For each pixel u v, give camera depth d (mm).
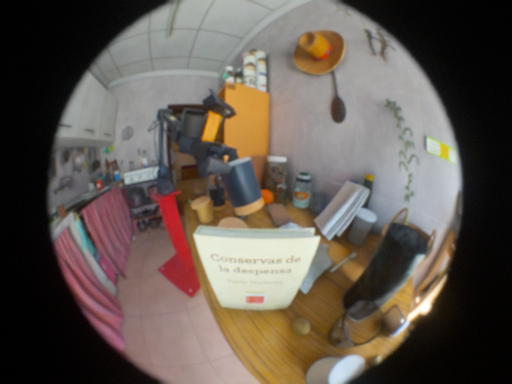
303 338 112
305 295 208
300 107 602
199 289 797
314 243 120
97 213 491
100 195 619
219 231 133
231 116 291
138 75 728
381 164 325
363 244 331
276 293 157
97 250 401
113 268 499
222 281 147
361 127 361
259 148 871
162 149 613
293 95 612
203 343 360
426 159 125
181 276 873
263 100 762
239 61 992
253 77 662
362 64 202
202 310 618
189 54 824
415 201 197
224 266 135
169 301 606
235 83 612
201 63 1113
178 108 1572
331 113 456
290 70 552
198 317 553
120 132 982
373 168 361
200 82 1440
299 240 118
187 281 838
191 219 519
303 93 551
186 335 382
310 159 641
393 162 274
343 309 147
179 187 3713
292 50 458
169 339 295
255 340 119
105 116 557
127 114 953
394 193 289
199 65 1152
